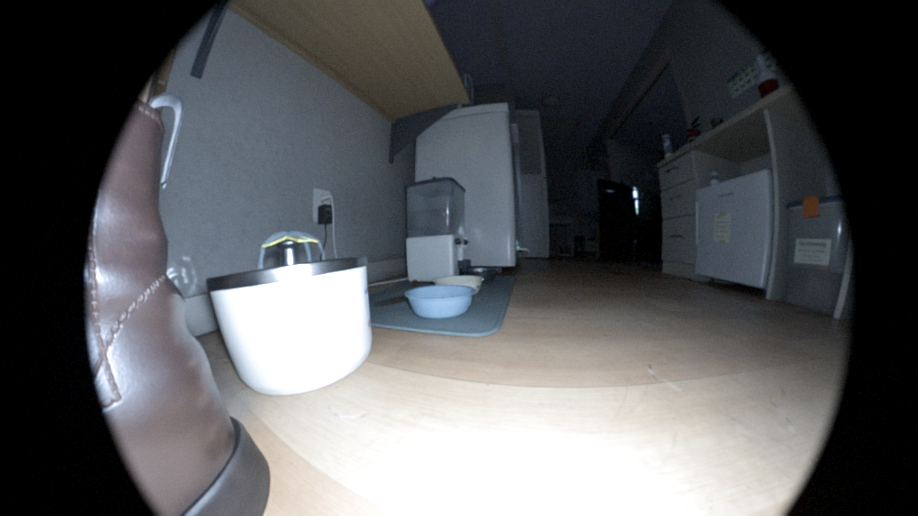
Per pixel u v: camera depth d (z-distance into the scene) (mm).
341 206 639
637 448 85
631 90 1346
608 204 2243
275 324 122
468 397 162
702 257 679
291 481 64
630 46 878
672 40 529
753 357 117
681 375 139
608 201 2231
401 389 171
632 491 60
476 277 570
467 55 1397
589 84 1619
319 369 152
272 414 108
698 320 261
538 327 311
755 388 80
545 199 2240
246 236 322
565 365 200
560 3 666
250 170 292
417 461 98
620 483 67
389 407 146
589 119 2406
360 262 199
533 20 888
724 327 211
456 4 764
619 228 2122
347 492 69
